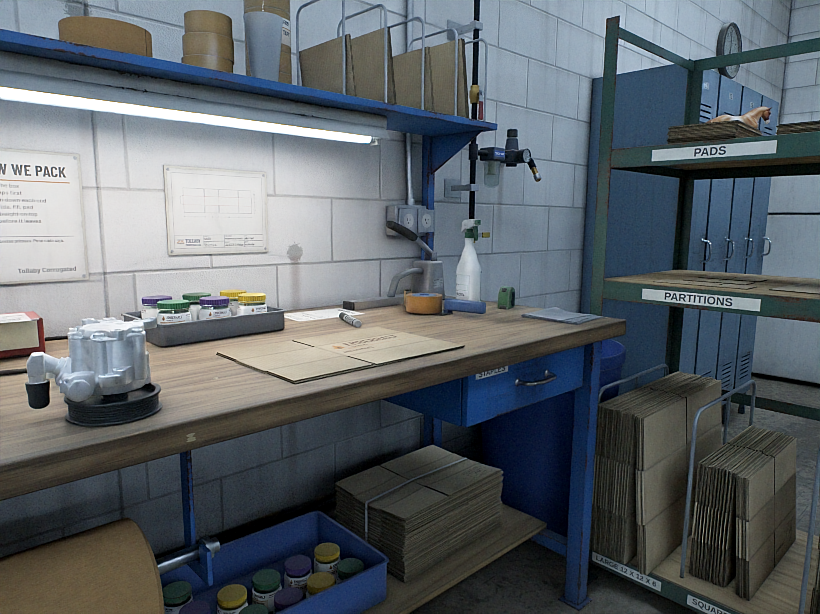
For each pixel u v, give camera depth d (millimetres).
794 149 1361
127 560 841
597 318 1659
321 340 1298
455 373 1168
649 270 2694
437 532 1636
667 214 2610
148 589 842
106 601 805
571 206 2815
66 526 1428
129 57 1110
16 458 665
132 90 1176
